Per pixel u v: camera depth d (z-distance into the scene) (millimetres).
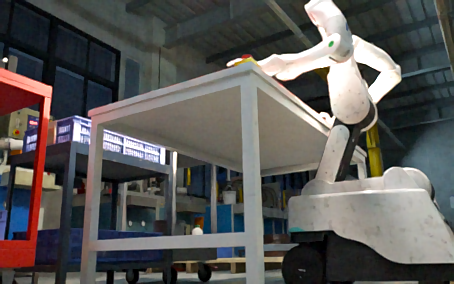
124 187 2526
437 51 9777
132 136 1842
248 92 1286
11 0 5972
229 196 7023
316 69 5591
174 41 8284
